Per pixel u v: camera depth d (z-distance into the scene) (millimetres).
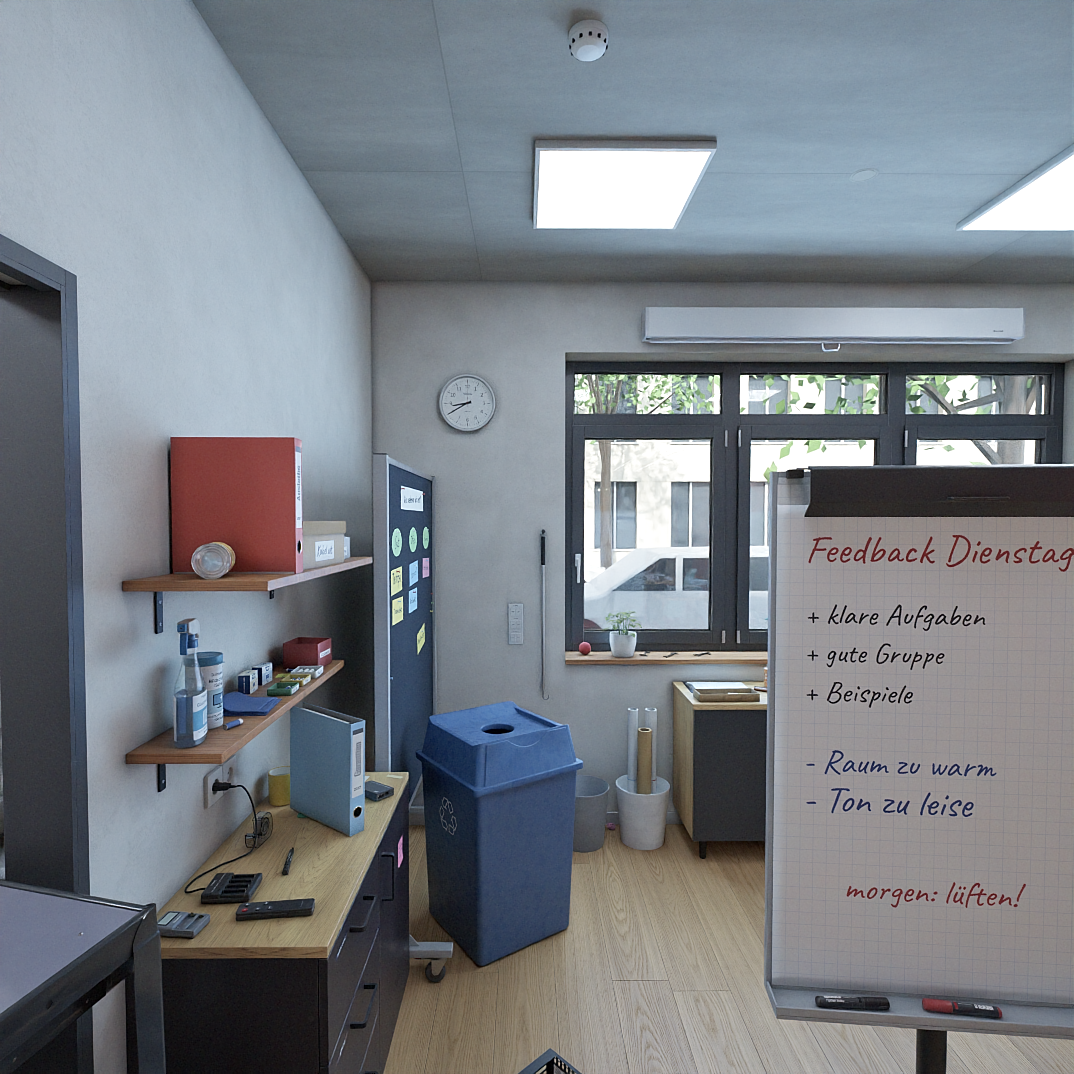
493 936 2484
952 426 3770
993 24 1713
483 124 2145
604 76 1914
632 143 2233
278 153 2211
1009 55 1827
